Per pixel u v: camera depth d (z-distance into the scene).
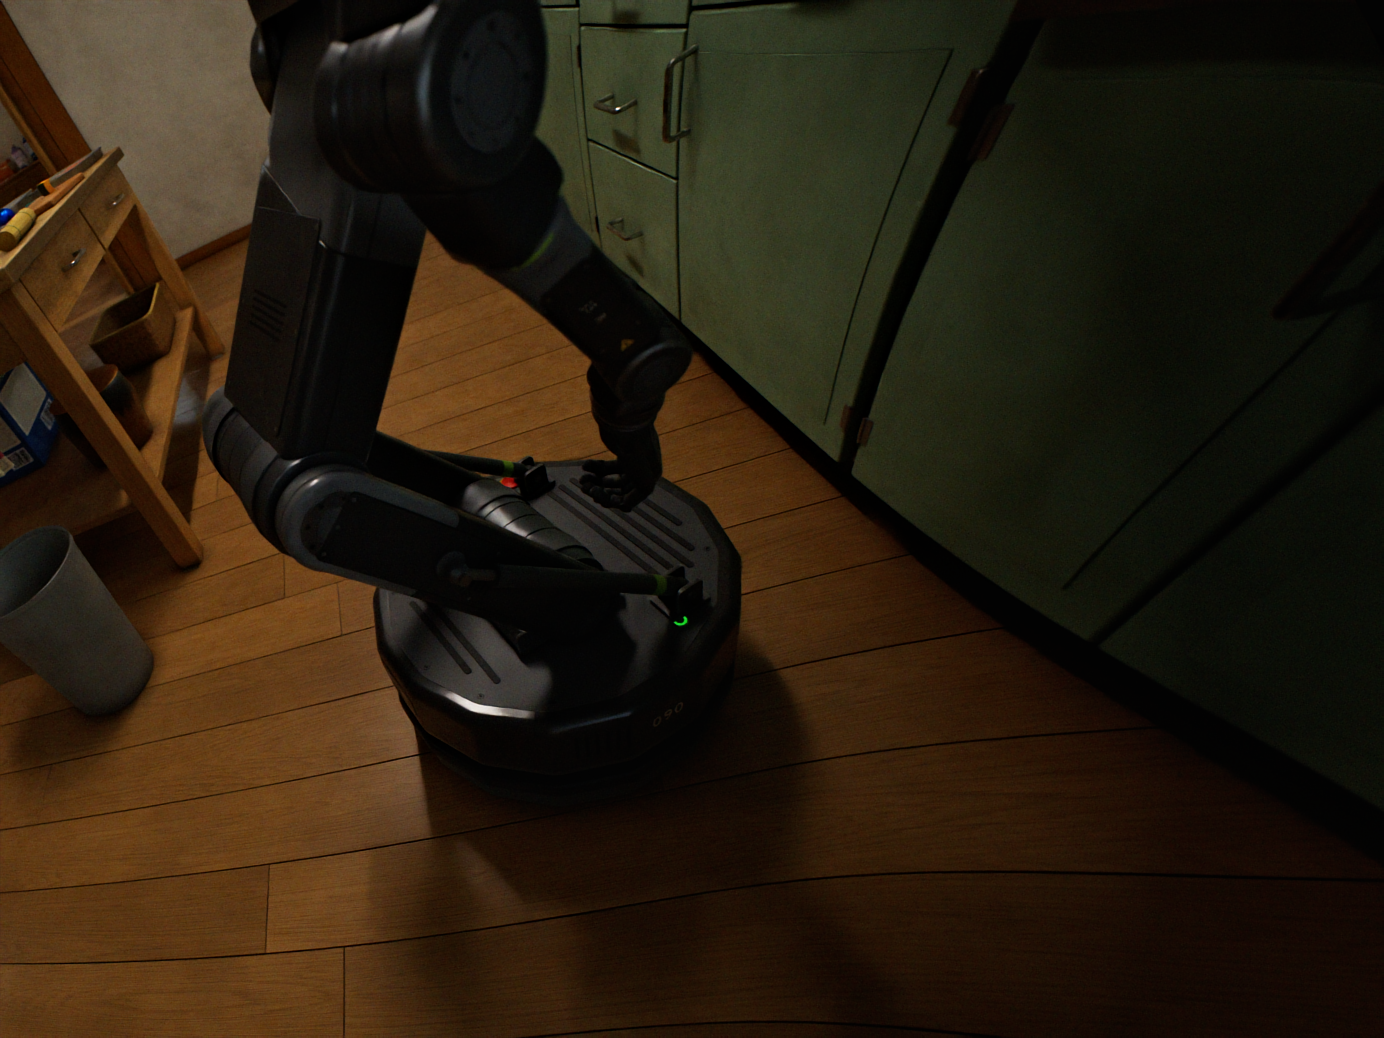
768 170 0.845
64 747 1.583
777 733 0.805
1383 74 0.415
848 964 0.635
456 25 0.259
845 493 0.948
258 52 0.536
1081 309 0.564
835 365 0.830
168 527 1.682
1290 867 0.568
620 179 1.286
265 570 1.613
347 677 1.291
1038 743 0.672
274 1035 0.934
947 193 0.652
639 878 0.802
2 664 1.945
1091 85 0.532
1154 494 0.557
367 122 0.303
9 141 5.202
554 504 0.957
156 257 2.295
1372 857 0.558
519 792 0.912
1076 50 0.538
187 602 1.688
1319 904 0.553
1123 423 0.560
